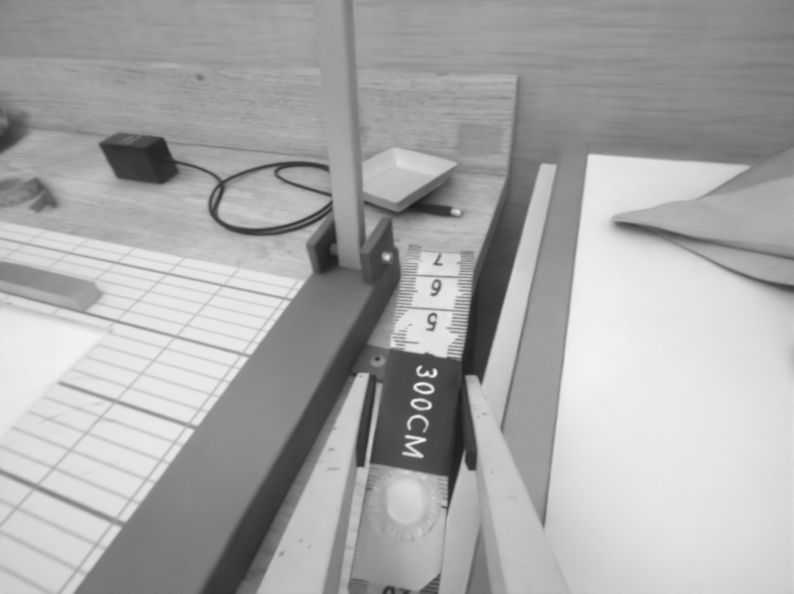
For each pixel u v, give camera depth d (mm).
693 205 279
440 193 432
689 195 311
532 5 364
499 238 522
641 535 159
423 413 121
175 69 496
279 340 267
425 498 110
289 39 452
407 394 123
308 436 239
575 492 171
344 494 92
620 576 150
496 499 90
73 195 486
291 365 252
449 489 855
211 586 179
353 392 127
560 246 279
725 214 270
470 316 531
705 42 343
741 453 177
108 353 280
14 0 537
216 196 461
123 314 306
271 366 252
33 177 496
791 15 317
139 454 227
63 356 281
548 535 161
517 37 383
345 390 273
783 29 323
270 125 501
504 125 413
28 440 238
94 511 208
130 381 262
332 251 312
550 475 177
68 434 239
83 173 524
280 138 508
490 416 116
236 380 247
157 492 204
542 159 444
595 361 215
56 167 542
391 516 109
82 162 547
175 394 253
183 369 266
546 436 188
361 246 301
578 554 156
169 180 495
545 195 379
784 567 149
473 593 149
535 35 377
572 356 218
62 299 308
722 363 208
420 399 122
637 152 359
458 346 127
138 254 357
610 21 354
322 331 269
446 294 130
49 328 301
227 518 193
